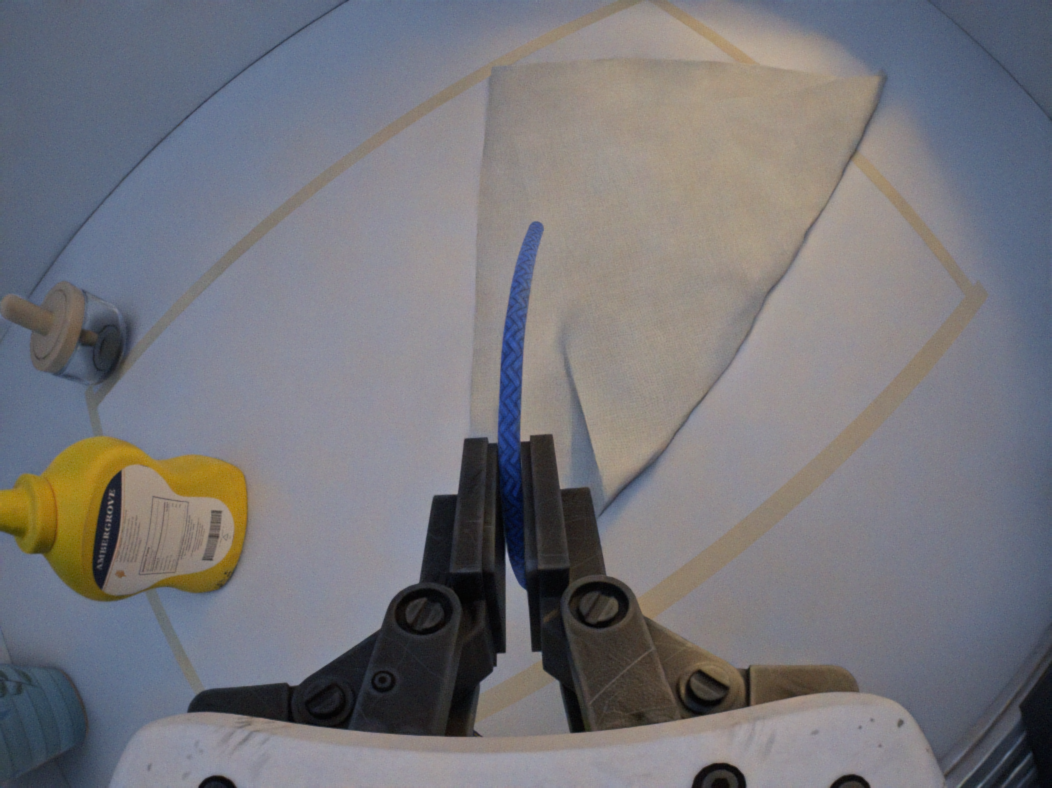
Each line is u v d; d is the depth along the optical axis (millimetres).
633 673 62
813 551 261
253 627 298
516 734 261
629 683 60
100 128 365
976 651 218
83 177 393
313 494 314
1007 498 239
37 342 294
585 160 339
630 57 362
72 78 293
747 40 353
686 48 358
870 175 308
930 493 254
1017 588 220
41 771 255
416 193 355
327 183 372
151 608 312
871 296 289
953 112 310
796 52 344
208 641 300
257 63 440
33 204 359
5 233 348
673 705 56
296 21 430
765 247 303
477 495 93
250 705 62
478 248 335
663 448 278
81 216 427
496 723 264
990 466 247
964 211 290
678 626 264
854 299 291
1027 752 153
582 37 374
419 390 319
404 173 362
